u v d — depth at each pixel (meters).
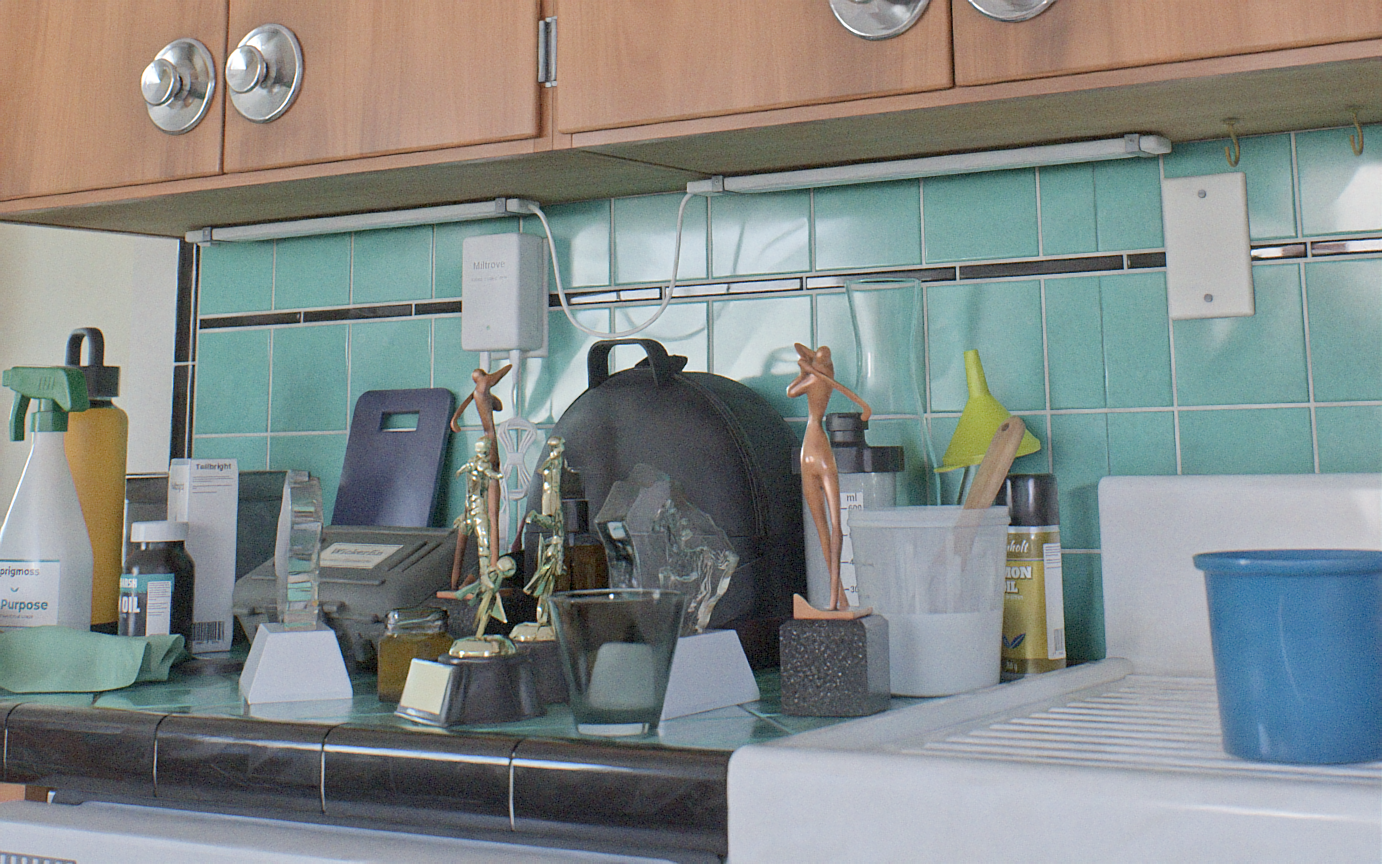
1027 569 1.553
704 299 1.890
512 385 1.947
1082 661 1.642
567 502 1.633
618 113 1.600
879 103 1.491
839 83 1.500
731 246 1.883
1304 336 1.593
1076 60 1.404
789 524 1.672
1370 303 1.570
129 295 4.171
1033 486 1.566
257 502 2.052
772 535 1.655
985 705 1.365
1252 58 1.350
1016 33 1.431
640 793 1.173
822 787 1.114
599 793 1.187
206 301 2.223
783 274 1.850
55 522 1.863
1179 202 1.659
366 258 2.113
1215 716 1.319
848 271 1.816
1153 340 1.656
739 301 1.868
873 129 1.581
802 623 1.373
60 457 1.897
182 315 2.234
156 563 1.815
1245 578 1.144
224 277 2.215
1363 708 1.120
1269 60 1.343
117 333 4.170
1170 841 1.011
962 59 1.450
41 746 1.432
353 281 2.117
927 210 1.783
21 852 1.368
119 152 1.892
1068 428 1.681
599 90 1.614
